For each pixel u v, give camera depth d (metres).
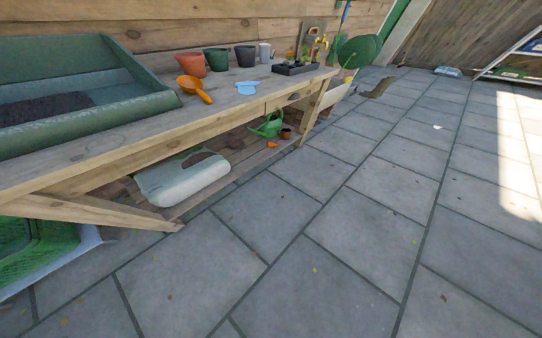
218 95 0.583
